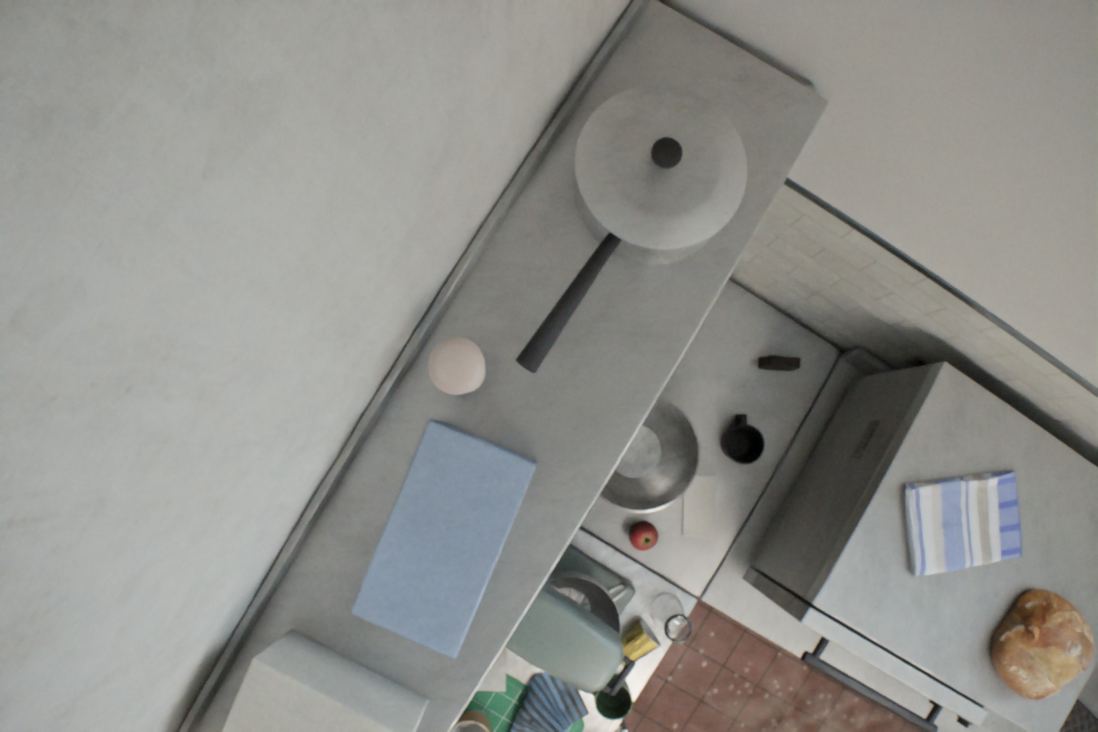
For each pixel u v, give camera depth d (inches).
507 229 33.56
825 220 47.68
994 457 50.31
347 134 15.93
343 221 18.51
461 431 30.81
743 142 33.91
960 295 45.03
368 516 32.53
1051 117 26.83
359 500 32.58
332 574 32.31
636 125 29.59
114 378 12.60
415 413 32.89
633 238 29.54
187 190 11.67
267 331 17.93
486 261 33.44
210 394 16.79
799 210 48.64
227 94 11.18
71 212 9.36
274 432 22.46
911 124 33.09
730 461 68.71
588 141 29.80
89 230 9.92
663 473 67.60
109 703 20.72
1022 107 27.41
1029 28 23.64
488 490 29.50
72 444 12.34
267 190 14.14
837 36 30.60
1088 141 26.61
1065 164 28.68
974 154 32.11
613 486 67.01
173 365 14.42
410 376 33.03
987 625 49.32
